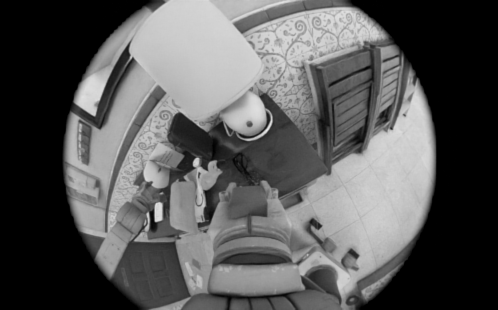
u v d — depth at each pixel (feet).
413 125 1.625
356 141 2.475
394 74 0.933
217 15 0.316
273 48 0.982
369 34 0.644
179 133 1.003
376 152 2.404
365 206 2.151
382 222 1.688
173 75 0.442
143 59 0.330
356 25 0.589
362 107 1.515
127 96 0.822
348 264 1.182
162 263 3.289
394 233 1.312
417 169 1.347
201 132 1.326
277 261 0.188
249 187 0.392
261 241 0.222
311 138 2.817
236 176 1.156
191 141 1.124
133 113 1.016
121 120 0.977
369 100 1.393
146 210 0.843
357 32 0.691
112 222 2.379
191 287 3.220
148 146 1.469
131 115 1.018
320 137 2.112
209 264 3.461
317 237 1.852
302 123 2.234
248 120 0.985
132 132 1.144
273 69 1.212
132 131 1.134
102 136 0.925
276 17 0.654
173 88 0.519
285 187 0.904
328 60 1.032
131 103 0.912
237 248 0.209
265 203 0.297
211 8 0.277
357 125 1.834
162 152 1.488
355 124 1.807
